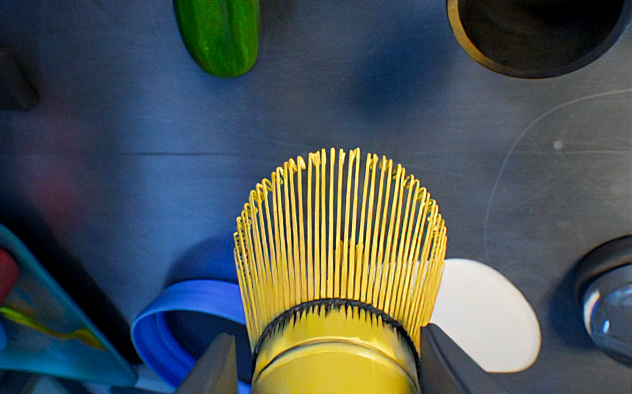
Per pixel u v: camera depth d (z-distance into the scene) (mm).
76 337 586
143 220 427
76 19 314
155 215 418
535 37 161
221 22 245
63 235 477
